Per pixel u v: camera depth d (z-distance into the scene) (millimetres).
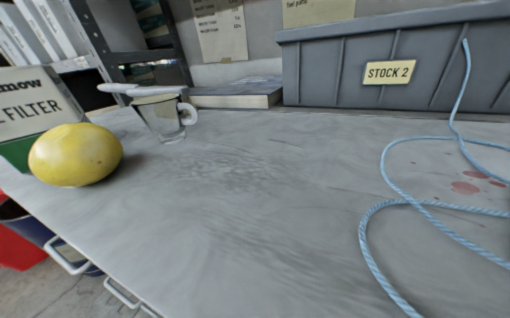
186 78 705
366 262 91
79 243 119
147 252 109
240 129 272
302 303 79
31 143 205
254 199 140
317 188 143
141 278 95
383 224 109
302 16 461
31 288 951
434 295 76
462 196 121
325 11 436
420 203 116
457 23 199
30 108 195
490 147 166
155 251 109
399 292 79
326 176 155
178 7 581
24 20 552
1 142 190
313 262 94
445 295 75
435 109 253
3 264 970
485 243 92
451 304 73
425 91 247
